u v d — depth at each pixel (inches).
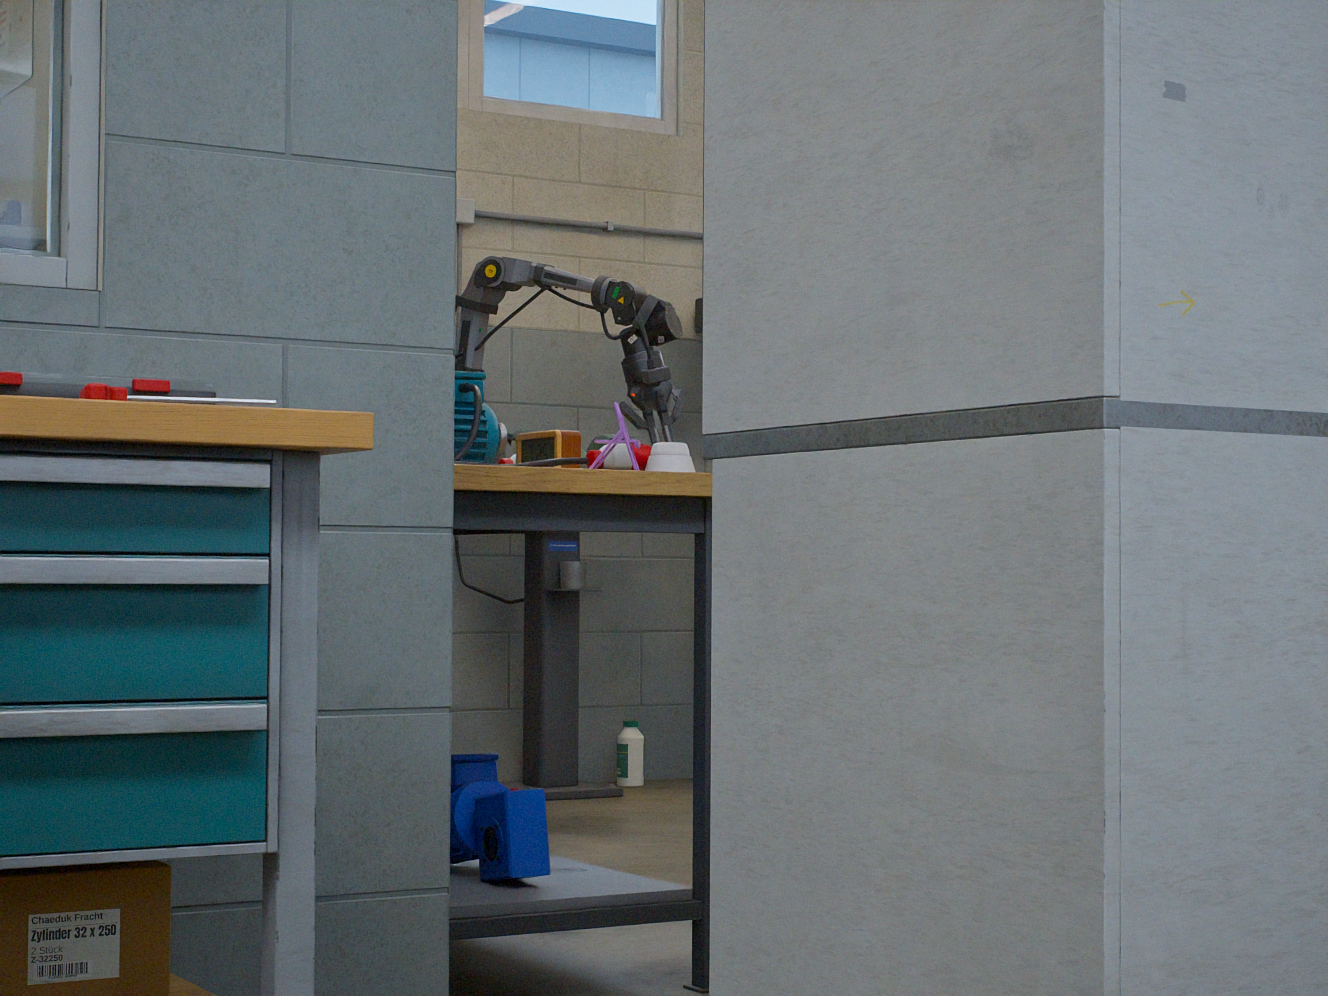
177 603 90.20
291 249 118.41
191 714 89.16
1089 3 83.61
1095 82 83.22
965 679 89.01
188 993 103.65
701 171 303.68
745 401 103.43
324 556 118.90
